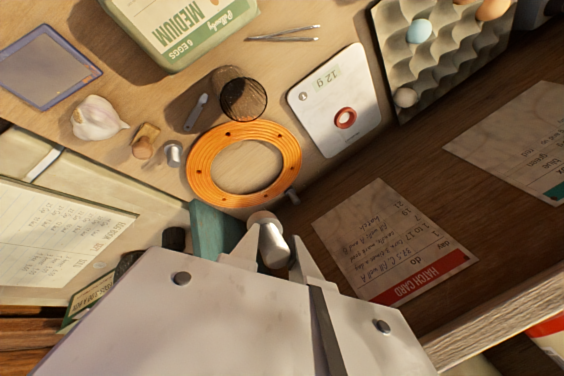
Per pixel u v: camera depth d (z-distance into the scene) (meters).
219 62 0.334
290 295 0.093
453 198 0.421
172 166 0.353
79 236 0.434
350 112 0.466
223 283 0.086
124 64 0.295
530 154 0.392
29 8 0.235
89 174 0.375
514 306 0.167
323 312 0.089
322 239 0.513
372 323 0.096
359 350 0.081
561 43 0.471
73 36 0.261
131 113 0.337
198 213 0.463
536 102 0.433
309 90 0.402
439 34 0.433
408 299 0.373
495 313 0.170
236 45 0.328
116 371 0.051
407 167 0.502
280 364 0.066
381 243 0.442
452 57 0.486
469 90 0.525
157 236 0.532
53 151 0.357
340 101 0.444
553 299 0.160
